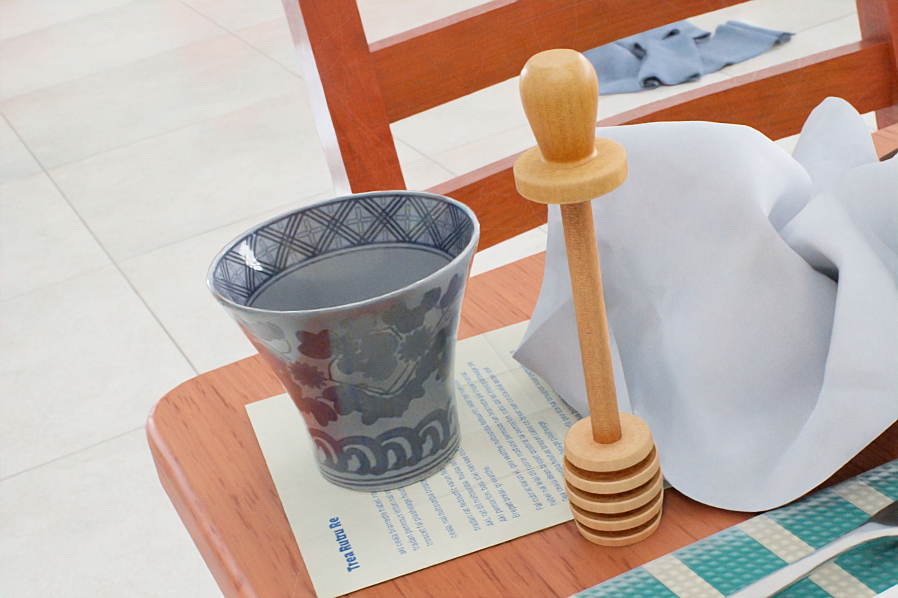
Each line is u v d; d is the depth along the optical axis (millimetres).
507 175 919
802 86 988
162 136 3229
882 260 447
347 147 863
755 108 983
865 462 453
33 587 1822
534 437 495
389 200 504
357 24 853
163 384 2226
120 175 3059
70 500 1984
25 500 2004
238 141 3116
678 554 424
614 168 383
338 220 507
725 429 466
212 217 2772
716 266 461
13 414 2225
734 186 456
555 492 466
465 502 469
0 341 2457
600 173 381
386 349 449
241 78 3499
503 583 432
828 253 435
